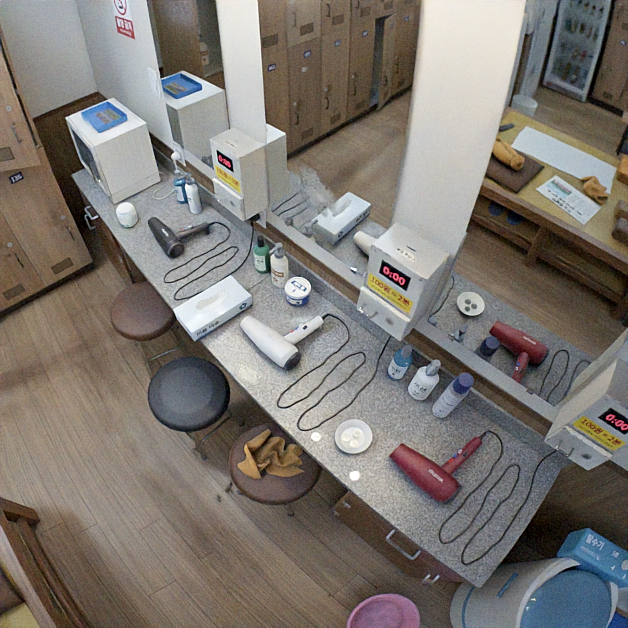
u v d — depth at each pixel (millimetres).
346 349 1152
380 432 918
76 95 2400
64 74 2289
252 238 1492
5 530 870
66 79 2311
